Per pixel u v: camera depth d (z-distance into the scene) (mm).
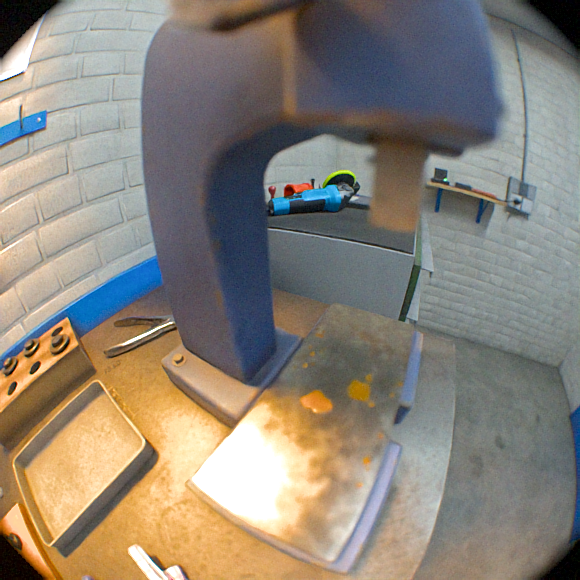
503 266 1114
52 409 197
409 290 448
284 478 141
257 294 214
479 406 994
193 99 96
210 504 126
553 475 373
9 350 184
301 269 540
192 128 108
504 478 560
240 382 242
